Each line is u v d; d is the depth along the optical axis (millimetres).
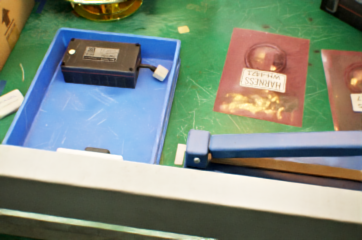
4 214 652
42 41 944
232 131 799
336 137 611
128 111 816
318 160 686
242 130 800
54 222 644
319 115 823
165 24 981
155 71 844
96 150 598
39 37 952
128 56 840
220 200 521
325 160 687
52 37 952
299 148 617
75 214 594
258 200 521
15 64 901
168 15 1000
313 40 951
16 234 669
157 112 815
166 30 968
